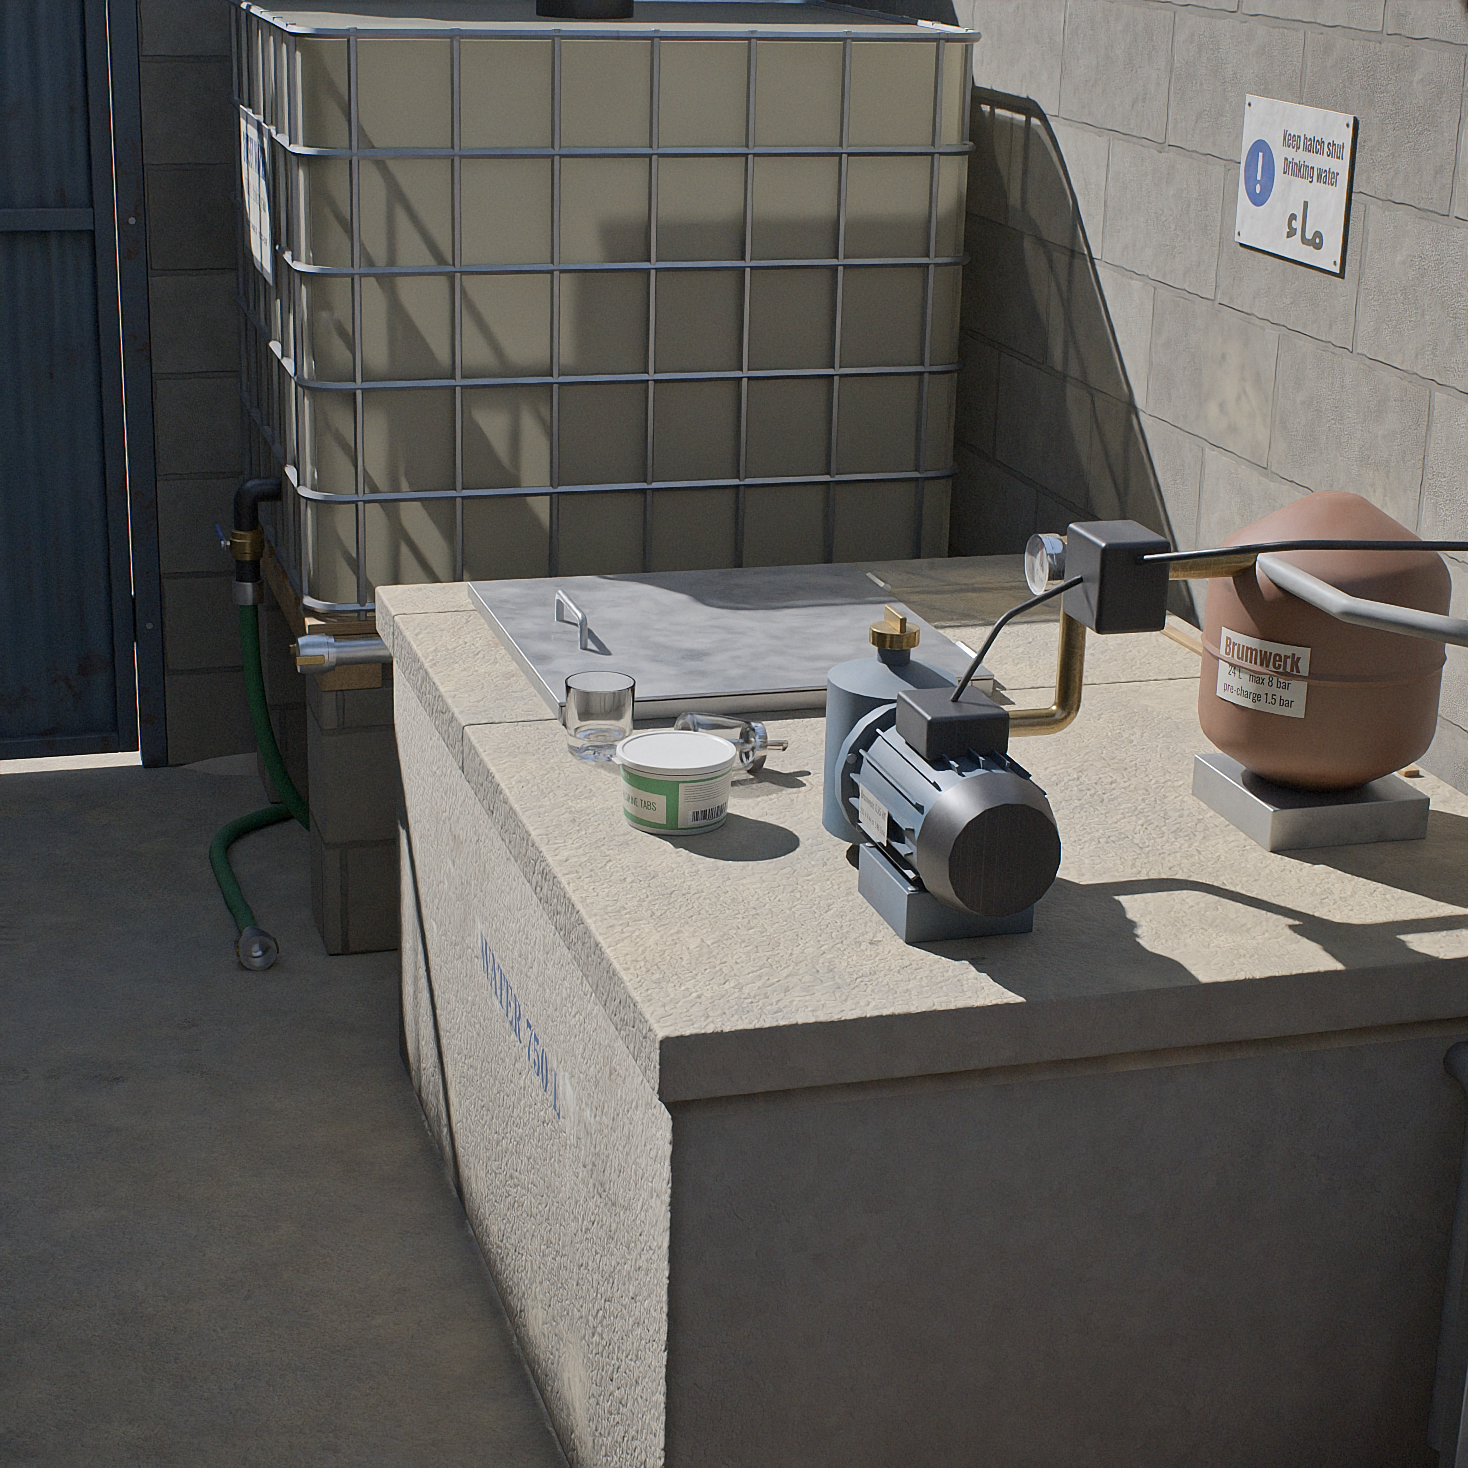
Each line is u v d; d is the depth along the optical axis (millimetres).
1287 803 3031
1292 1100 2767
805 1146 2617
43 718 5418
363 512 4354
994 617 3923
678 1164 2588
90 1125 3955
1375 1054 2779
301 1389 3298
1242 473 3801
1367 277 3435
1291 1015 2709
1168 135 3954
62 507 5301
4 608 5328
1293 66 3582
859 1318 2697
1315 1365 2883
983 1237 2710
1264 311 3706
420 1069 4014
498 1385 3318
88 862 4962
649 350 4407
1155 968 2699
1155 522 4085
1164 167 3974
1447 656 3311
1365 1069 2781
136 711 5446
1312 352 3585
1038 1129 2688
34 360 5203
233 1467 3136
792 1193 2629
